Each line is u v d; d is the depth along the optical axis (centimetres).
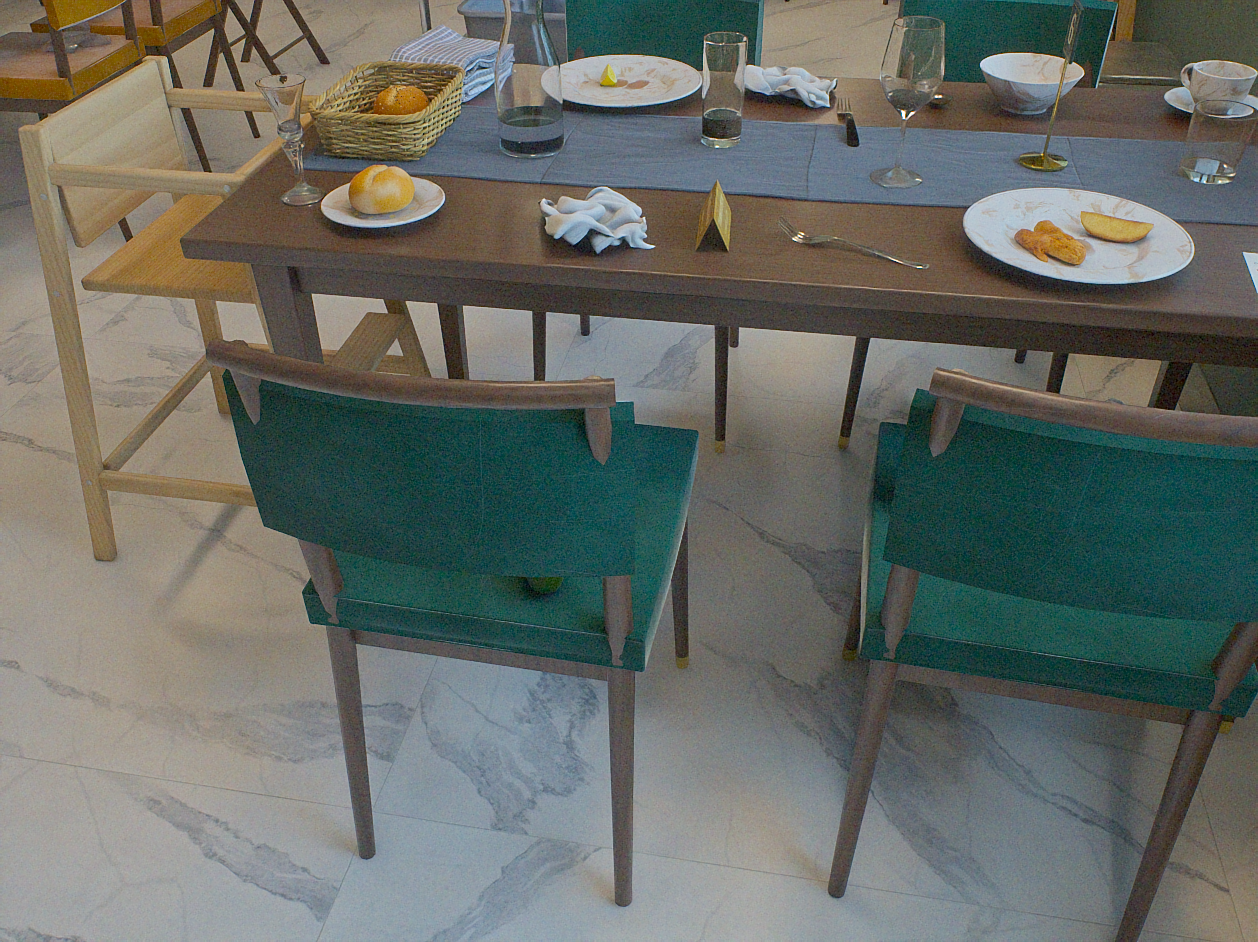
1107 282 122.3
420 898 147.4
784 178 153.3
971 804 158.3
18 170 359.6
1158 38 283.7
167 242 185.3
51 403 246.7
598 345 264.3
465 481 102.2
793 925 143.6
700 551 203.4
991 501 100.6
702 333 268.3
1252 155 157.9
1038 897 146.4
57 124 163.4
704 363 257.0
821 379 250.8
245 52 449.4
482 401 93.1
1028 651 118.8
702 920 144.3
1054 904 145.6
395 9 517.0
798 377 251.6
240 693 177.0
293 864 151.8
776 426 235.8
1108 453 94.1
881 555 131.1
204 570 200.9
